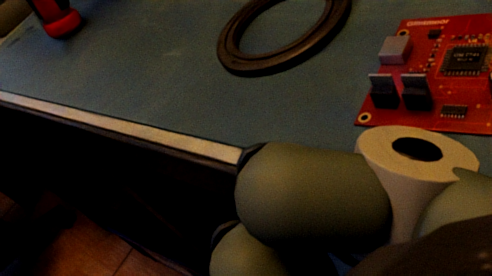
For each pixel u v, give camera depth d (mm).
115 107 320
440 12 226
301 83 241
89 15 475
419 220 88
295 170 90
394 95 193
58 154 1462
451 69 195
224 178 237
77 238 1572
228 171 228
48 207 1782
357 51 236
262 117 238
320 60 246
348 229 90
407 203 88
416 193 87
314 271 110
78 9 506
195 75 297
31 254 1637
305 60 252
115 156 340
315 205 88
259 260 108
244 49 290
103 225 1486
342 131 206
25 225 1776
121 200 1594
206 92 278
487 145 168
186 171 266
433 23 221
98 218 1469
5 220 1870
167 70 319
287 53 253
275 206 88
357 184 89
